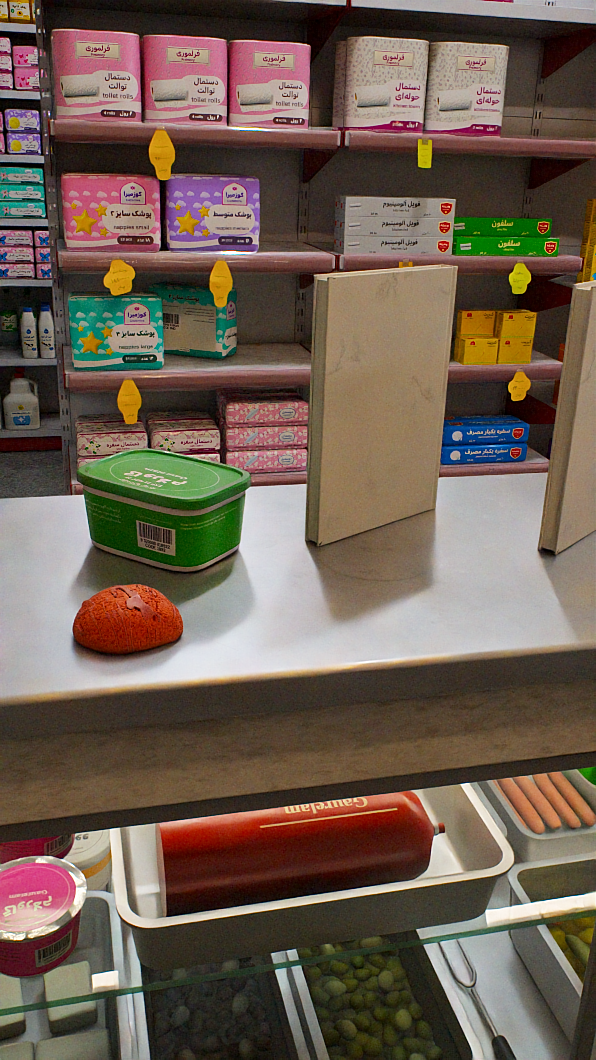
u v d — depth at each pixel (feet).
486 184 9.912
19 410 16.536
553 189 10.102
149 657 1.966
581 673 2.110
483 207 9.994
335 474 2.499
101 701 1.851
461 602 2.255
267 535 2.603
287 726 2.024
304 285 9.635
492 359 9.304
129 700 1.865
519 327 9.244
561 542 2.546
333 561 2.454
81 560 2.407
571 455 2.443
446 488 3.017
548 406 9.926
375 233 8.579
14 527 2.596
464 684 2.045
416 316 2.532
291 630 2.096
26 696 1.818
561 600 2.283
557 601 2.278
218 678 1.903
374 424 2.545
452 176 9.797
